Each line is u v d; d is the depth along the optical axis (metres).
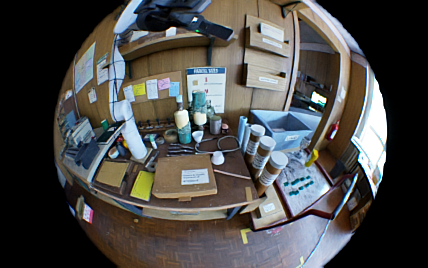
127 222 0.577
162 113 0.783
